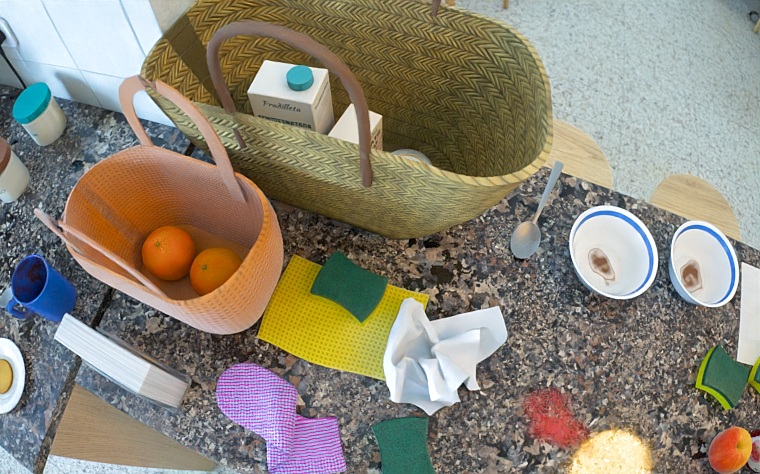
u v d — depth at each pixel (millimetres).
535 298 688
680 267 693
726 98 2060
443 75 657
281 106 626
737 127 1977
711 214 1046
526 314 678
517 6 2288
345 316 682
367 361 655
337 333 672
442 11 577
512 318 676
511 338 664
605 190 762
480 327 668
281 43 715
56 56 758
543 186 766
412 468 569
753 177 1850
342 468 587
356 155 497
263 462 599
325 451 598
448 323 675
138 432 912
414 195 539
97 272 524
